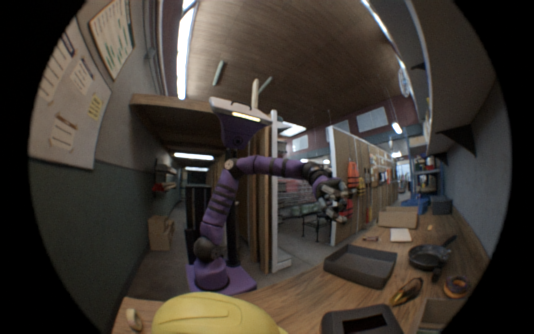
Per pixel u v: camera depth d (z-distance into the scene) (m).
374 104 5.511
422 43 0.082
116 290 0.350
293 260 1.787
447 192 0.646
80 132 0.322
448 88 0.119
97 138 0.517
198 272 0.402
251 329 0.101
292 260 1.789
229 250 0.618
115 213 0.763
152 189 1.952
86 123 0.369
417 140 1.484
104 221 0.559
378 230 0.719
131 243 0.959
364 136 6.062
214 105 0.536
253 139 2.036
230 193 0.550
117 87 0.644
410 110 3.921
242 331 0.093
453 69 0.072
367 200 2.836
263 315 0.139
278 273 1.457
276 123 1.819
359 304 0.205
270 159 0.552
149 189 1.925
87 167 0.418
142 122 1.385
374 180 3.332
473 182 0.174
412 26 0.197
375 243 0.556
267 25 2.456
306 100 5.942
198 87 4.750
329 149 7.998
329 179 0.357
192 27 2.161
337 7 1.704
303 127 9.160
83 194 0.359
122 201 0.940
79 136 0.317
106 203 0.637
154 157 2.202
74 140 0.275
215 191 0.541
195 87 4.704
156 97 1.100
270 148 1.846
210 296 0.149
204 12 1.848
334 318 0.088
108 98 0.559
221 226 0.516
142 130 1.461
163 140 2.575
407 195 5.839
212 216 0.493
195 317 0.095
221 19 2.152
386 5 0.178
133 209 1.200
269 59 3.647
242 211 2.581
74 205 0.253
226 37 2.725
